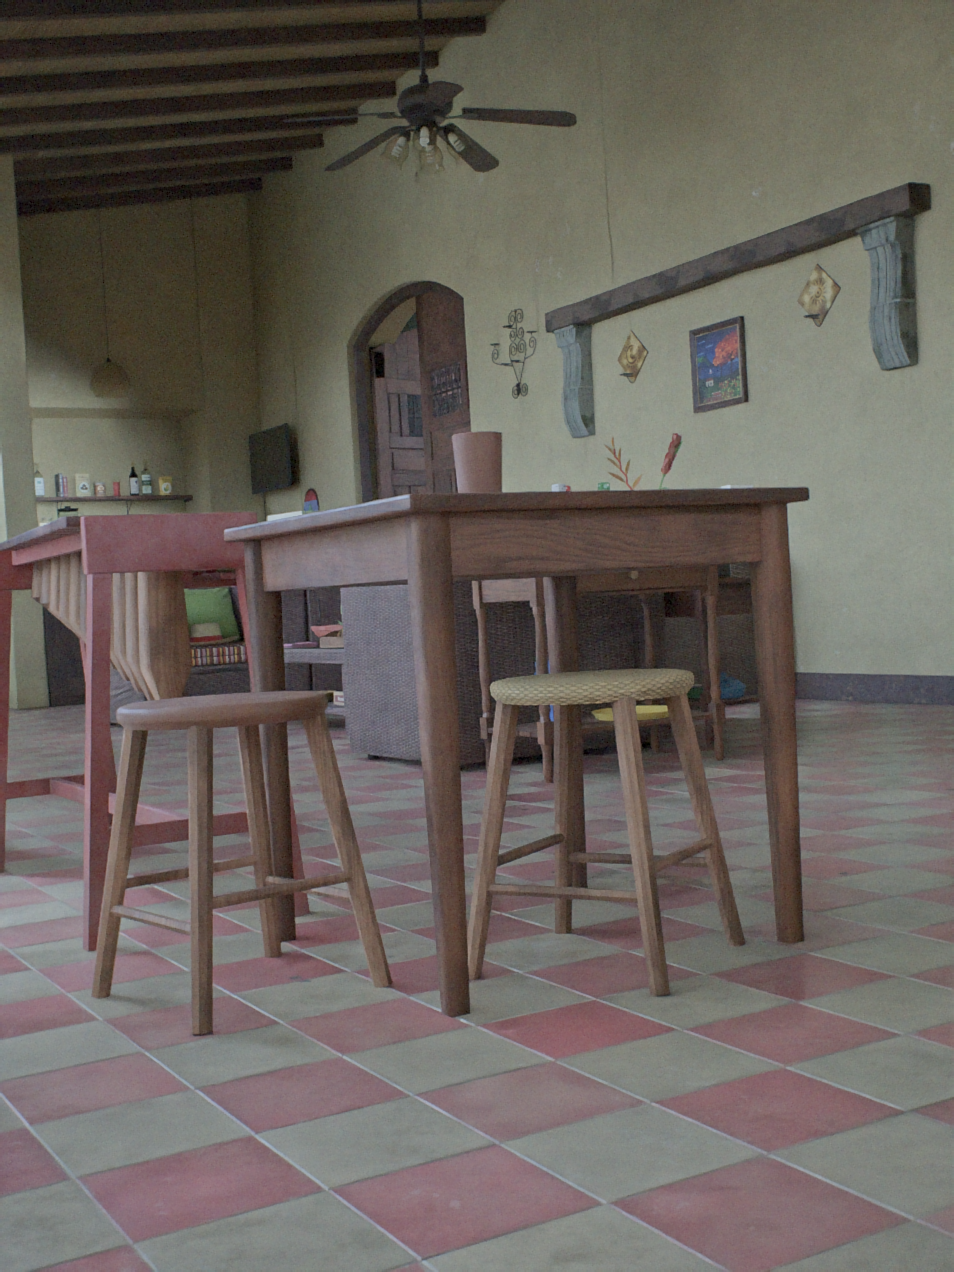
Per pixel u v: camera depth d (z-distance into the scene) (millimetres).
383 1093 1803
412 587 2115
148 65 8960
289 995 2283
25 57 8038
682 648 6995
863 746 5146
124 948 2676
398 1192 1500
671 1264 1307
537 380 9198
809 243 6915
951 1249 1307
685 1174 1504
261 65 9371
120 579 2962
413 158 10382
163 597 2829
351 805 4396
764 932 2513
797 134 7124
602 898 2220
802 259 7143
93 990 2337
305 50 9367
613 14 8311
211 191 12456
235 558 2831
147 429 13179
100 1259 1387
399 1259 1348
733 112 7505
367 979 2358
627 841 3492
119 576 2968
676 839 3481
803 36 7052
